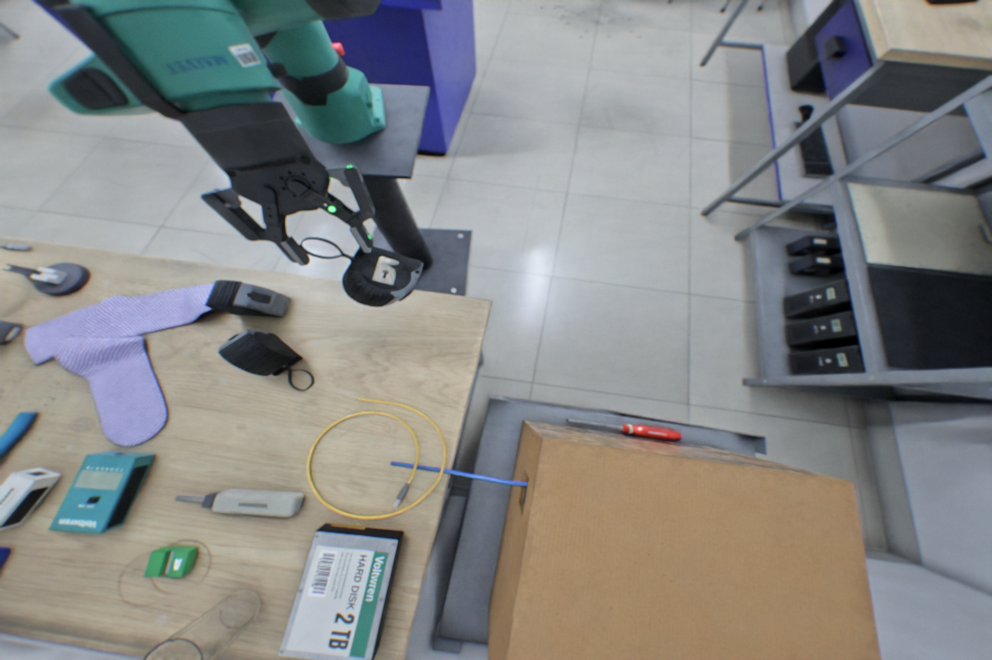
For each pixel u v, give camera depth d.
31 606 0.373
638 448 0.369
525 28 2.058
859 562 0.312
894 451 1.108
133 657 0.360
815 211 1.414
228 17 0.205
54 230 1.460
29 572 0.384
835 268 1.229
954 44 0.788
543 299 1.378
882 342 0.858
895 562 0.985
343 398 0.462
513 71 1.906
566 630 0.289
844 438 1.196
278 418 0.451
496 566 0.469
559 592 0.299
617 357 1.293
